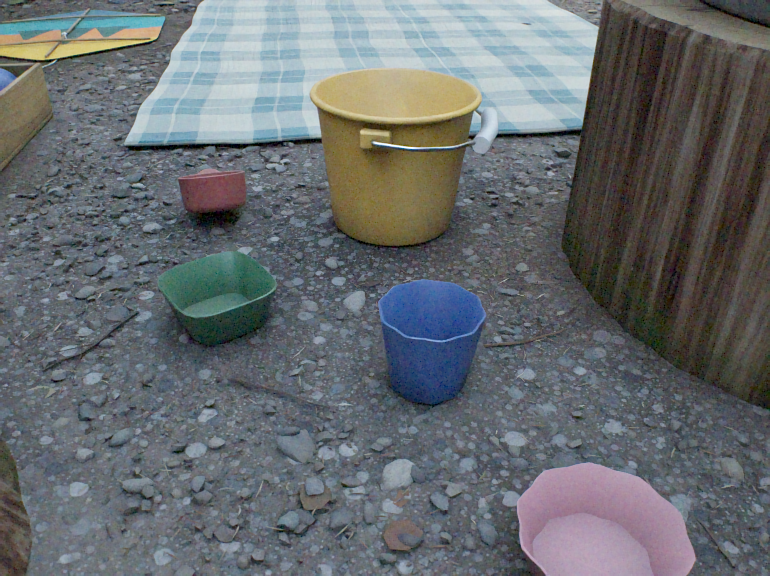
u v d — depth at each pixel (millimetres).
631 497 418
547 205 824
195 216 778
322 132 690
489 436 498
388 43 1457
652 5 546
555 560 401
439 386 503
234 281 633
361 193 685
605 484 423
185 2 1854
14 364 554
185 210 792
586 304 640
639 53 528
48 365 552
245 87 1173
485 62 1345
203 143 954
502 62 1348
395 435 495
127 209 795
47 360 553
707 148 483
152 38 1466
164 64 1321
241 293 633
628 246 583
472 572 401
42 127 1011
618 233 594
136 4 1838
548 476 419
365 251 715
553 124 1041
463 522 434
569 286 665
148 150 950
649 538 407
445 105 755
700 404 527
